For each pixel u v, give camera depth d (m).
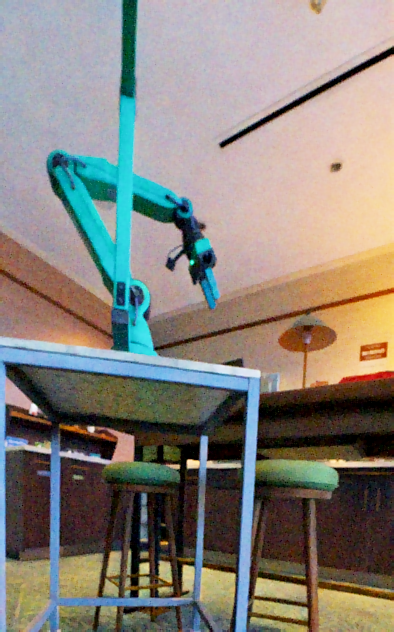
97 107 2.184
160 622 1.756
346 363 3.470
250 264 3.591
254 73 1.961
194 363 0.742
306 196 2.752
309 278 3.624
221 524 3.672
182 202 0.947
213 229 3.155
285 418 1.352
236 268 3.666
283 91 2.042
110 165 0.901
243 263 3.583
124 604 1.311
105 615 1.811
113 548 4.164
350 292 3.416
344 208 2.837
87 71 1.989
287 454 1.718
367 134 2.249
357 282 3.376
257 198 2.802
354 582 3.049
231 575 3.083
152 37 1.822
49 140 2.407
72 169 0.885
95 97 2.126
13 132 2.357
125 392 0.923
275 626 1.797
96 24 1.775
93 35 1.822
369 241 3.169
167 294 4.202
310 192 2.714
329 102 2.081
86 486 3.660
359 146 2.331
